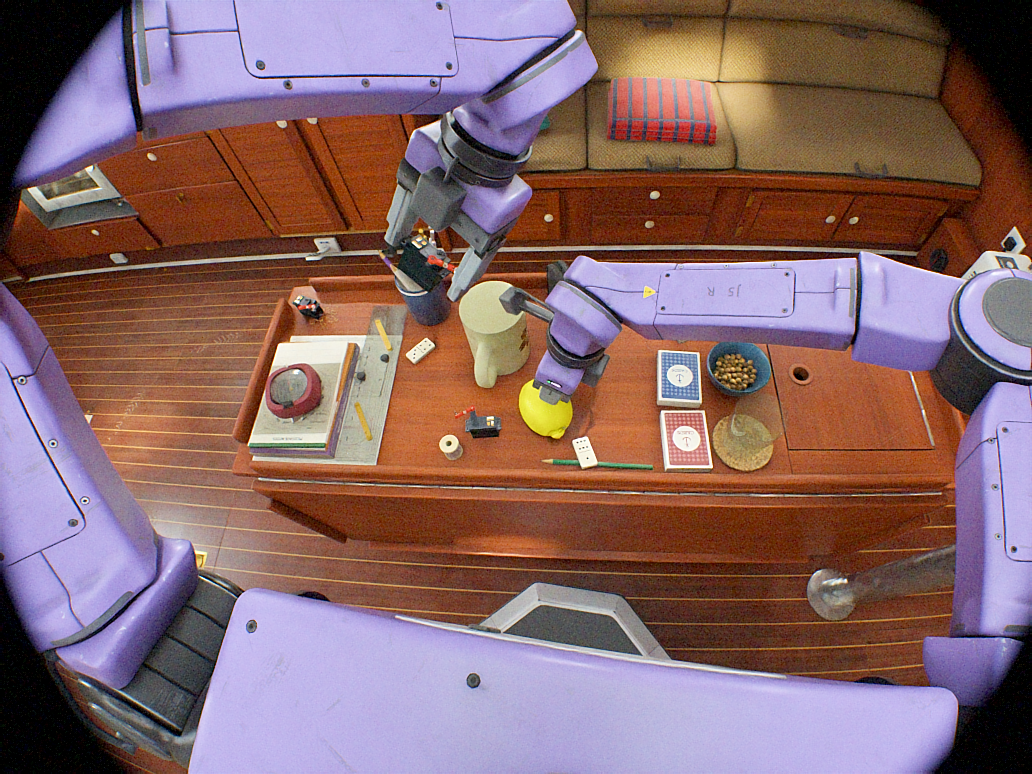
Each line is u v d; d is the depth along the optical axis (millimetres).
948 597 1198
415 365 815
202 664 244
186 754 209
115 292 2021
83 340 1904
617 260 1848
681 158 1534
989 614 222
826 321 355
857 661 1157
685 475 660
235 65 184
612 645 1021
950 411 676
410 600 1331
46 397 175
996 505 246
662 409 741
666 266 426
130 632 206
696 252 1838
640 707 181
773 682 185
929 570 819
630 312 430
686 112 1498
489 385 729
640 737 176
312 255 1840
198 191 1684
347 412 780
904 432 690
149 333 1880
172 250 2002
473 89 257
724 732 174
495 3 252
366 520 901
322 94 212
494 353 729
